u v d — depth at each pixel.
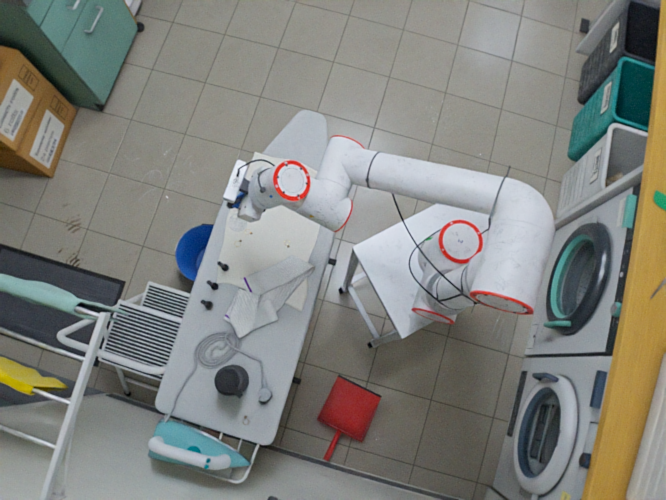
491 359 2.319
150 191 2.456
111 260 2.389
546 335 2.120
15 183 2.459
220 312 1.471
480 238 1.302
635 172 1.662
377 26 2.644
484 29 2.650
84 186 2.458
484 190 0.936
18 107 2.093
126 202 2.444
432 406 2.276
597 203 1.956
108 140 2.506
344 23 2.645
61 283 2.359
